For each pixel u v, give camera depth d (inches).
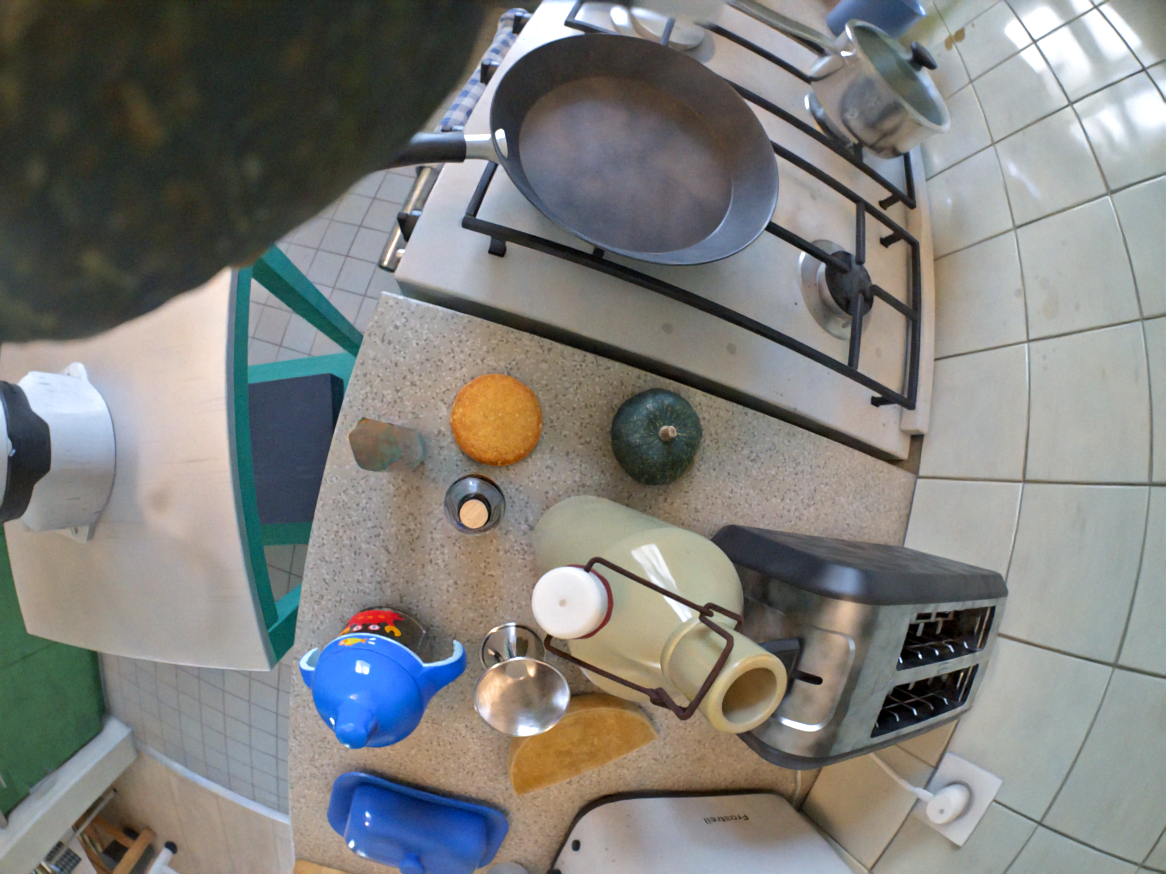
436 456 13.16
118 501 10.96
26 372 9.39
